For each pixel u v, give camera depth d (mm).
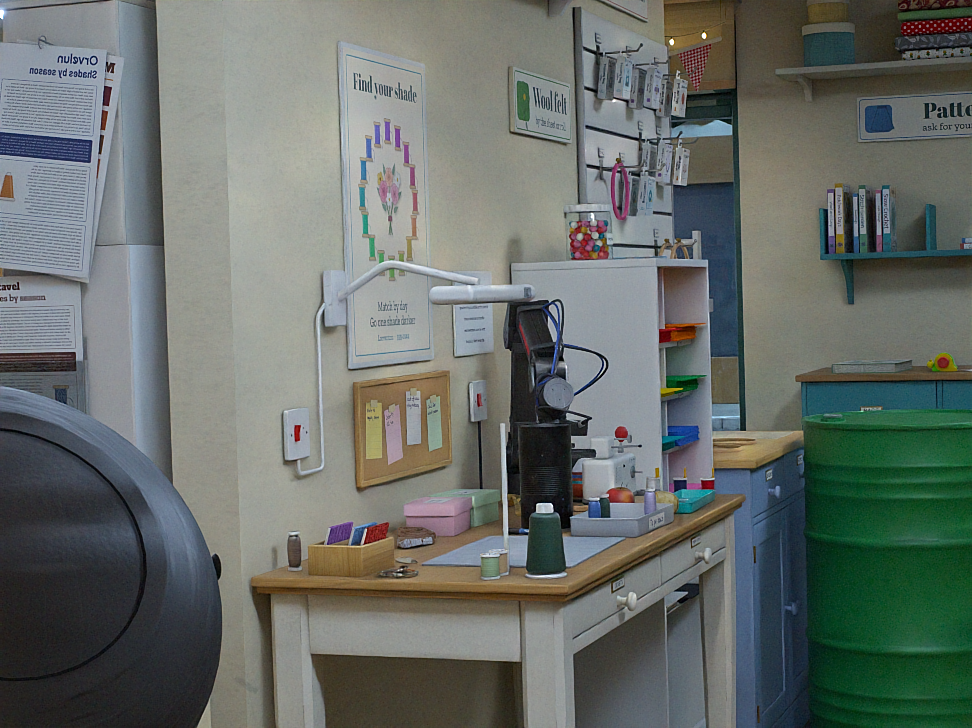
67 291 3193
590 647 4358
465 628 3035
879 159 7236
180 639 394
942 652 4842
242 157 3141
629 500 3786
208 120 3098
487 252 4250
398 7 3784
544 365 3814
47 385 3214
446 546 3441
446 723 3967
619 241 5190
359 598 3095
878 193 7054
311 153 3392
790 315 7377
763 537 4934
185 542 409
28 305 3219
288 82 3309
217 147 3095
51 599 383
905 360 6928
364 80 3598
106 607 387
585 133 4898
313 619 3125
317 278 3408
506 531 3103
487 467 4227
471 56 4173
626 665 4331
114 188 3176
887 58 7209
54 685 372
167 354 3281
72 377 3197
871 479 4882
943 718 4855
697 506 3877
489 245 4263
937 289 7184
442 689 3949
